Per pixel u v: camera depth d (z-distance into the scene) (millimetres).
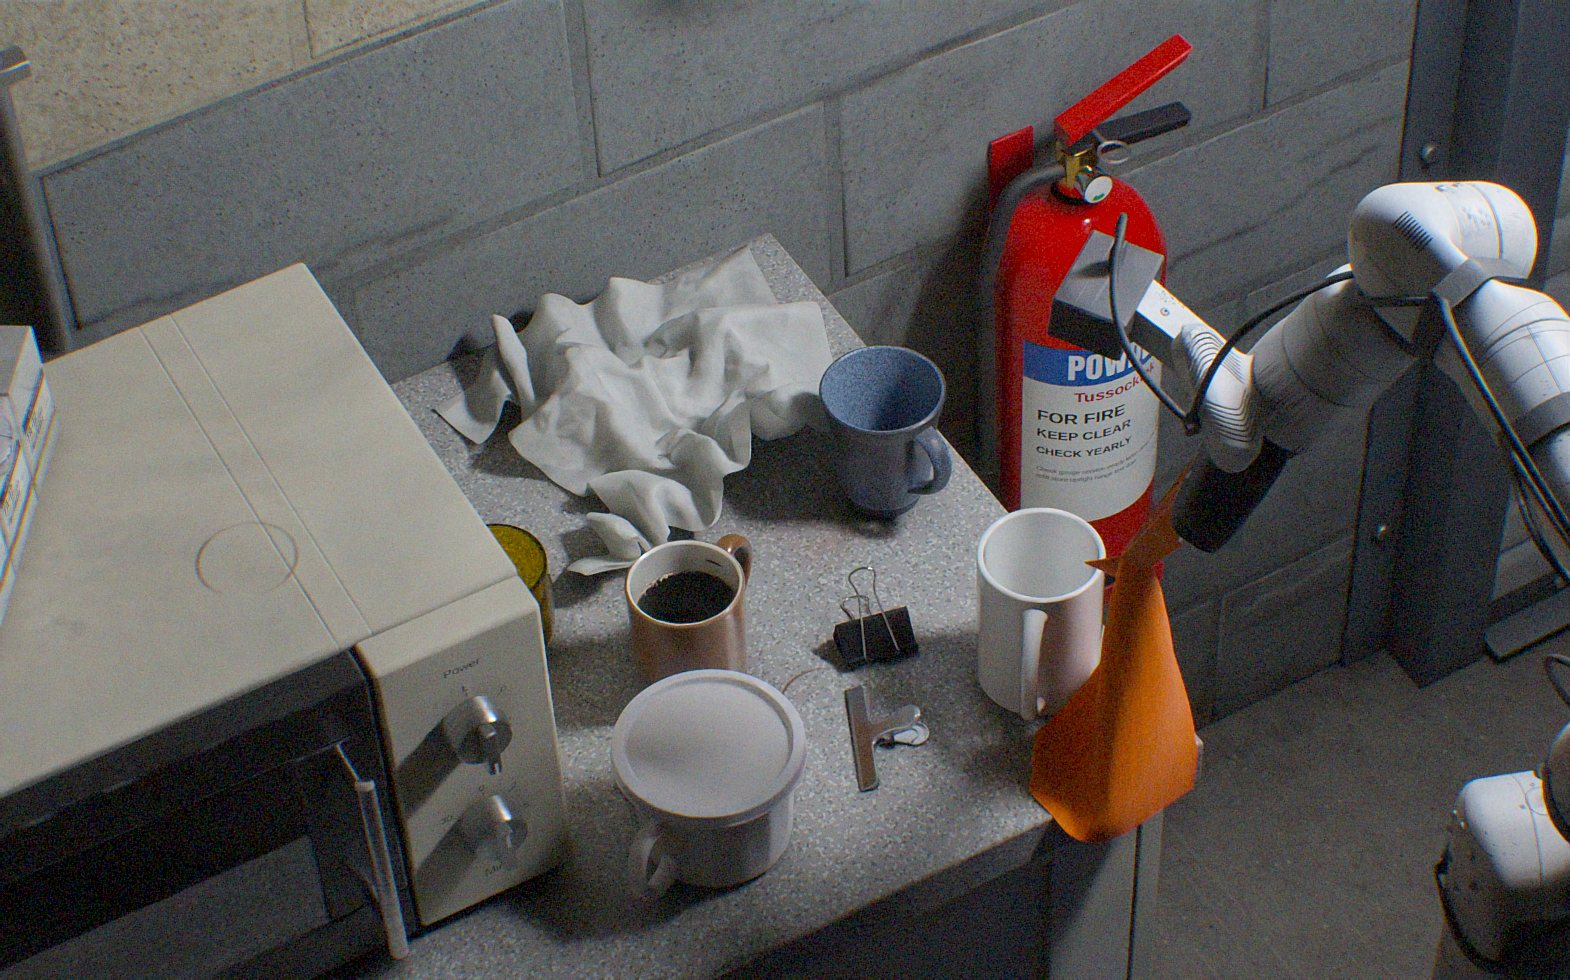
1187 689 3413
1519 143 2974
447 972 2194
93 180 2300
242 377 2192
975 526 2446
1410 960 3270
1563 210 3103
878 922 2241
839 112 2630
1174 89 2809
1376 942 3286
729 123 2575
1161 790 2285
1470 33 2935
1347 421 1961
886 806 2276
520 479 2494
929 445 2374
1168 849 3375
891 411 2455
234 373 2194
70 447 2154
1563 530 1677
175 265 2387
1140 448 2812
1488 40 2914
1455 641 3475
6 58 2183
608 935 2211
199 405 2175
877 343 2828
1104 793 2246
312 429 2157
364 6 2325
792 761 2181
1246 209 2960
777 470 2491
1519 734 3456
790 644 2376
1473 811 2056
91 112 2262
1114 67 2754
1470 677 3511
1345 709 3488
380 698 2033
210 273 2409
